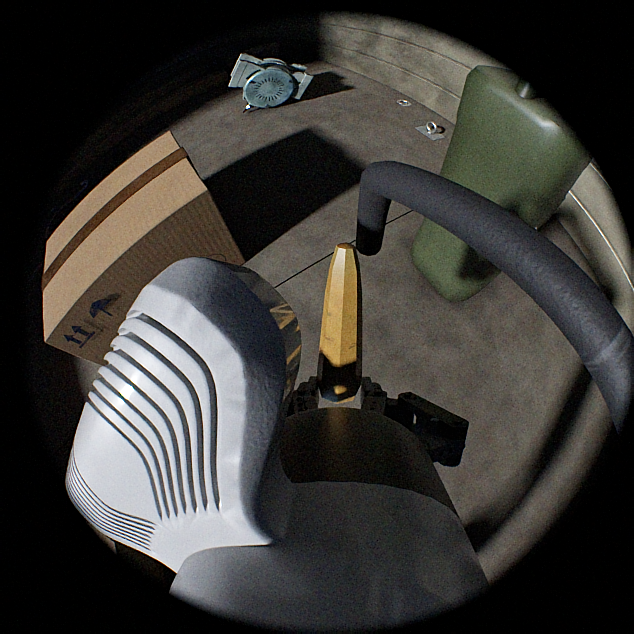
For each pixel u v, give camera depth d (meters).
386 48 0.643
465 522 0.386
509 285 0.530
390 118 0.724
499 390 0.464
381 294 0.530
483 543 0.362
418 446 0.083
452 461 0.126
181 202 0.347
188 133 0.756
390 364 0.489
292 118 0.733
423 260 0.497
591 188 0.408
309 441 0.071
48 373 0.494
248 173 0.648
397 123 0.713
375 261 0.552
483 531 0.373
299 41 0.924
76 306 0.316
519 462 0.414
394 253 0.557
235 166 0.662
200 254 0.453
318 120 0.722
